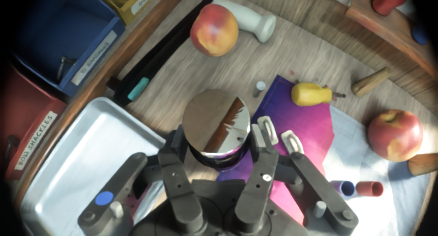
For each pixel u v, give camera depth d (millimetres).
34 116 280
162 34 326
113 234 87
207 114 129
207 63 312
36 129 245
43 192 248
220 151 122
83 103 265
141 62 274
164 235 82
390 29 195
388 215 251
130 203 112
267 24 286
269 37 311
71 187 257
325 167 269
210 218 90
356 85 292
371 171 268
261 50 320
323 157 273
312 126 285
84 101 265
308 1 287
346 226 83
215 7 256
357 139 280
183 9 340
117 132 279
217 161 159
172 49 308
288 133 276
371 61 309
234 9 300
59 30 324
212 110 130
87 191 256
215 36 257
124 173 114
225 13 257
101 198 96
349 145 278
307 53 320
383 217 250
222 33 258
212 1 321
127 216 96
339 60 318
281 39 326
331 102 297
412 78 281
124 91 263
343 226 83
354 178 265
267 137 160
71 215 247
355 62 318
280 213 92
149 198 255
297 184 132
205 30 255
